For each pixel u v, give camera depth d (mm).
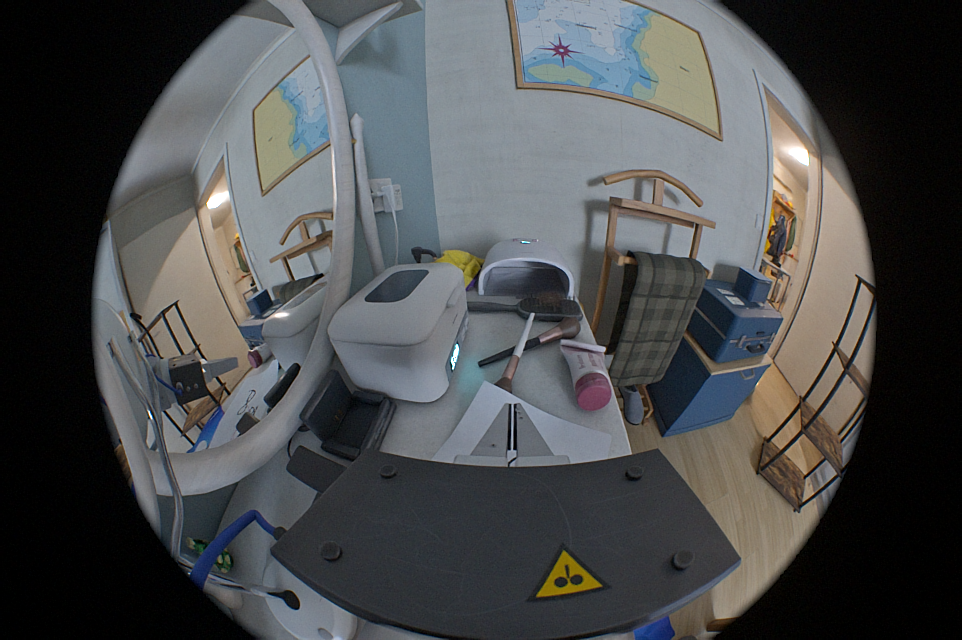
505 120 612
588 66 415
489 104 581
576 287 930
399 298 220
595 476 55
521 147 664
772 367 822
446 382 238
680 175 573
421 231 716
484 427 206
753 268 640
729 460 515
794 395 492
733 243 632
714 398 620
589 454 172
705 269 528
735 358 529
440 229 874
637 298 598
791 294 641
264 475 128
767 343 466
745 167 401
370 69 264
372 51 234
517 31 359
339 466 128
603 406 201
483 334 343
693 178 558
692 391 645
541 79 488
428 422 217
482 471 64
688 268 520
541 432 199
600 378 196
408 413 226
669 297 575
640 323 637
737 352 513
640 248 786
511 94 549
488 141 665
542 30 344
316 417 161
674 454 688
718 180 512
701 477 531
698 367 630
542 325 354
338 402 196
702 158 491
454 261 503
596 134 584
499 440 103
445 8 292
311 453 133
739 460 479
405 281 256
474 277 512
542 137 631
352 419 202
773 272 1565
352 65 212
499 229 847
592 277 894
